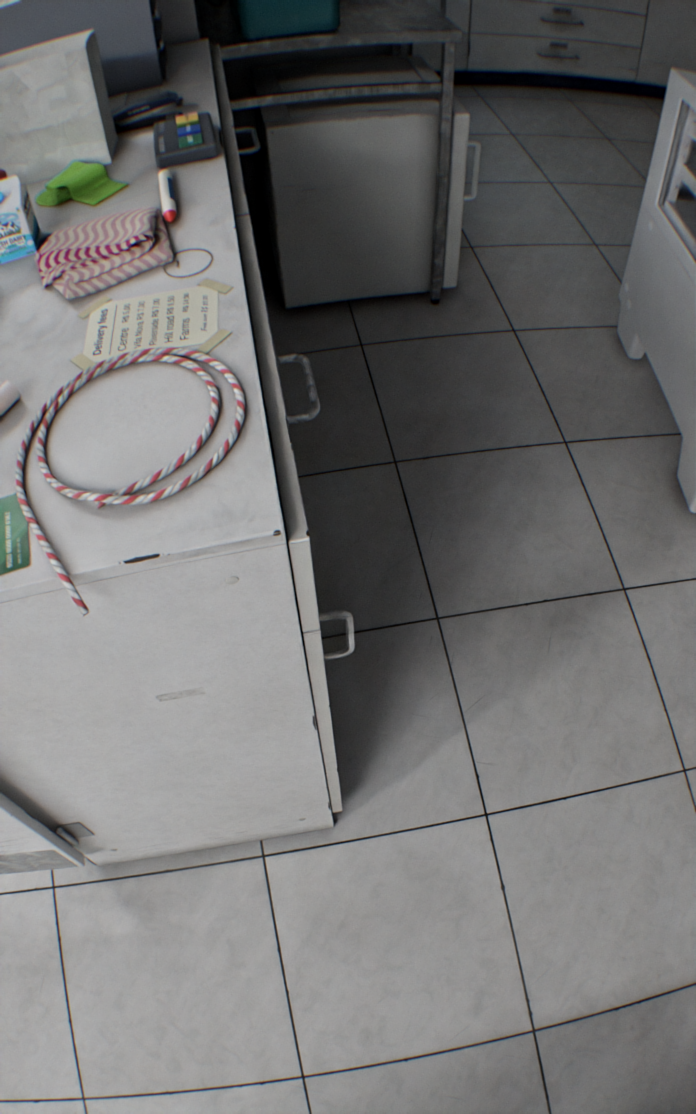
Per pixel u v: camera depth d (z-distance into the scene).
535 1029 1.354
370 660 1.632
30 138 0.850
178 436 0.701
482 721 1.579
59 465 0.694
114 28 0.904
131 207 0.867
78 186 0.872
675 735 1.560
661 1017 1.350
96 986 1.392
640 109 2.678
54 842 1.202
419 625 1.660
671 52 2.433
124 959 1.412
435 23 1.254
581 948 1.408
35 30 0.854
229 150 0.954
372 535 1.744
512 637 1.647
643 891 1.444
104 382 0.734
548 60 2.529
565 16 2.289
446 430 1.858
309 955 1.416
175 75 1.068
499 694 1.600
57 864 1.300
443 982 1.392
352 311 2.033
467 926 1.430
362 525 1.755
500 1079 1.320
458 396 1.901
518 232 2.195
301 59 1.670
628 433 1.858
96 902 1.453
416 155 1.593
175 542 0.656
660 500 1.779
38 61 0.728
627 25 2.310
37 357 0.756
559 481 1.798
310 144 1.523
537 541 1.735
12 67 0.723
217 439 0.698
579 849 1.479
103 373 0.739
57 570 0.641
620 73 2.581
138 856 1.465
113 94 1.038
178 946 1.423
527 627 1.655
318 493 1.790
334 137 1.514
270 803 1.305
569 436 1.852
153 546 0.655
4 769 0.988
